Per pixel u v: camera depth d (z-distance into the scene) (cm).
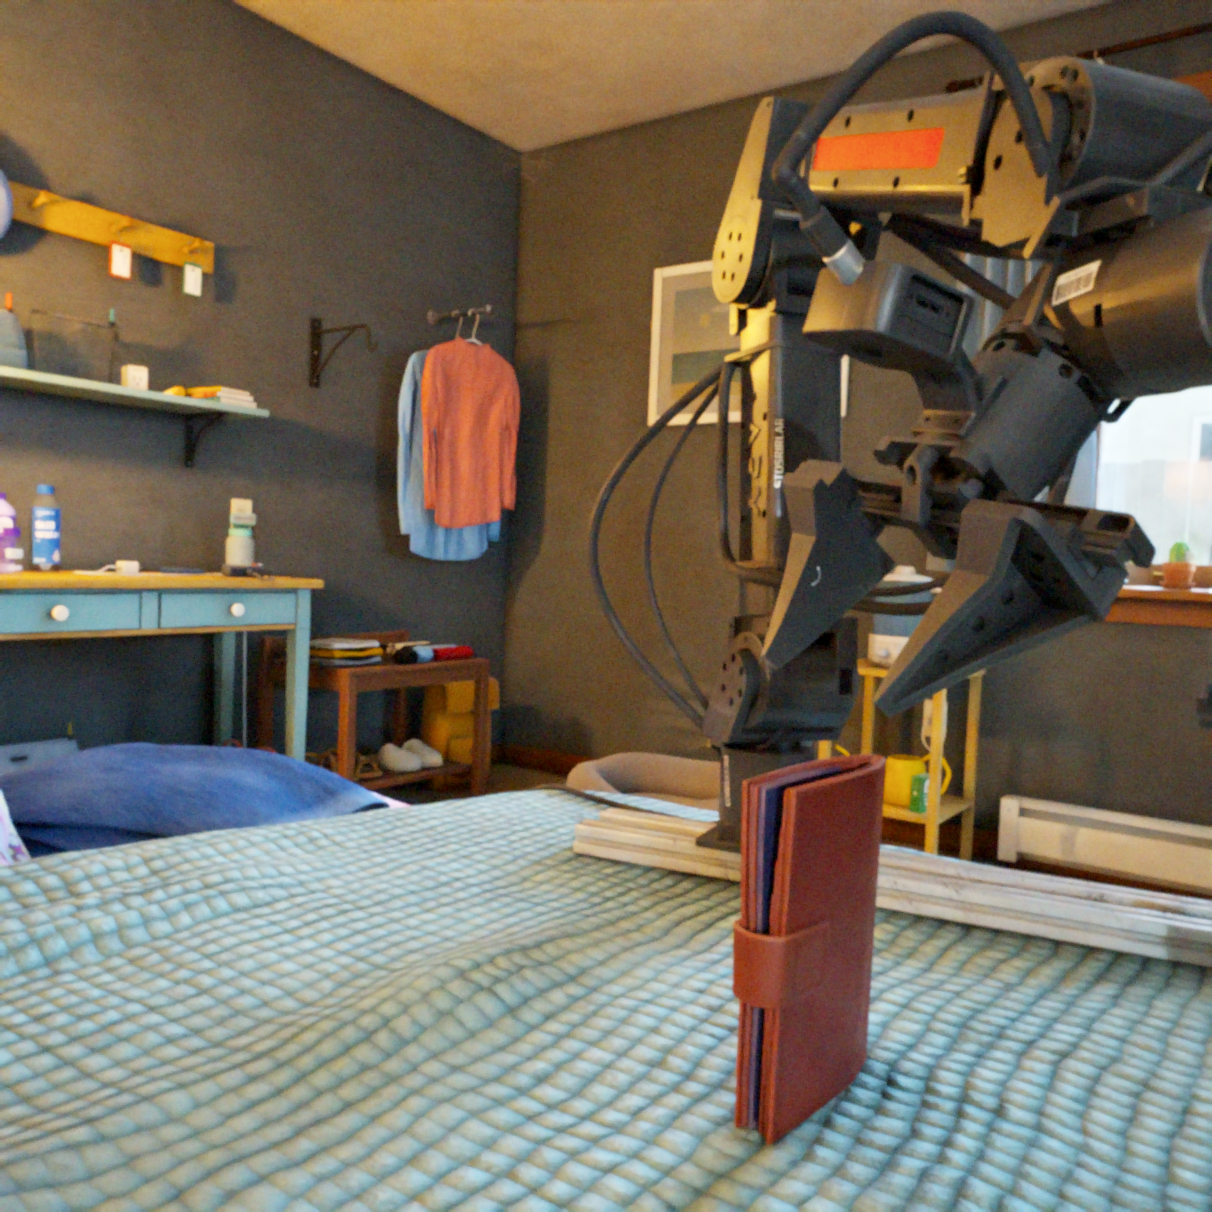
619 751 392.0
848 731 338.9
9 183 260.5
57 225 270.3
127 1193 32.5
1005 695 310.0
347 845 71.5
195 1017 45.4
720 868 66.5
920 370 40.4
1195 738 281.7
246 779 94.5
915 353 38.0
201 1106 37.8
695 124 368.3
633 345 385.2
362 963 51.5
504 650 424.5
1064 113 40.4
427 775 332.9
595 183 393.9
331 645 307.8
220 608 271.4
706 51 326.6
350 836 73.4
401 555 375.7
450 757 370.2
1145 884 288.3
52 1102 38.1
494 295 406.8
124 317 287.9
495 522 395.0
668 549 377.8
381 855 69.4
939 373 40.2
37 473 271.7
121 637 292.7
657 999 48.2
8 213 253.0
